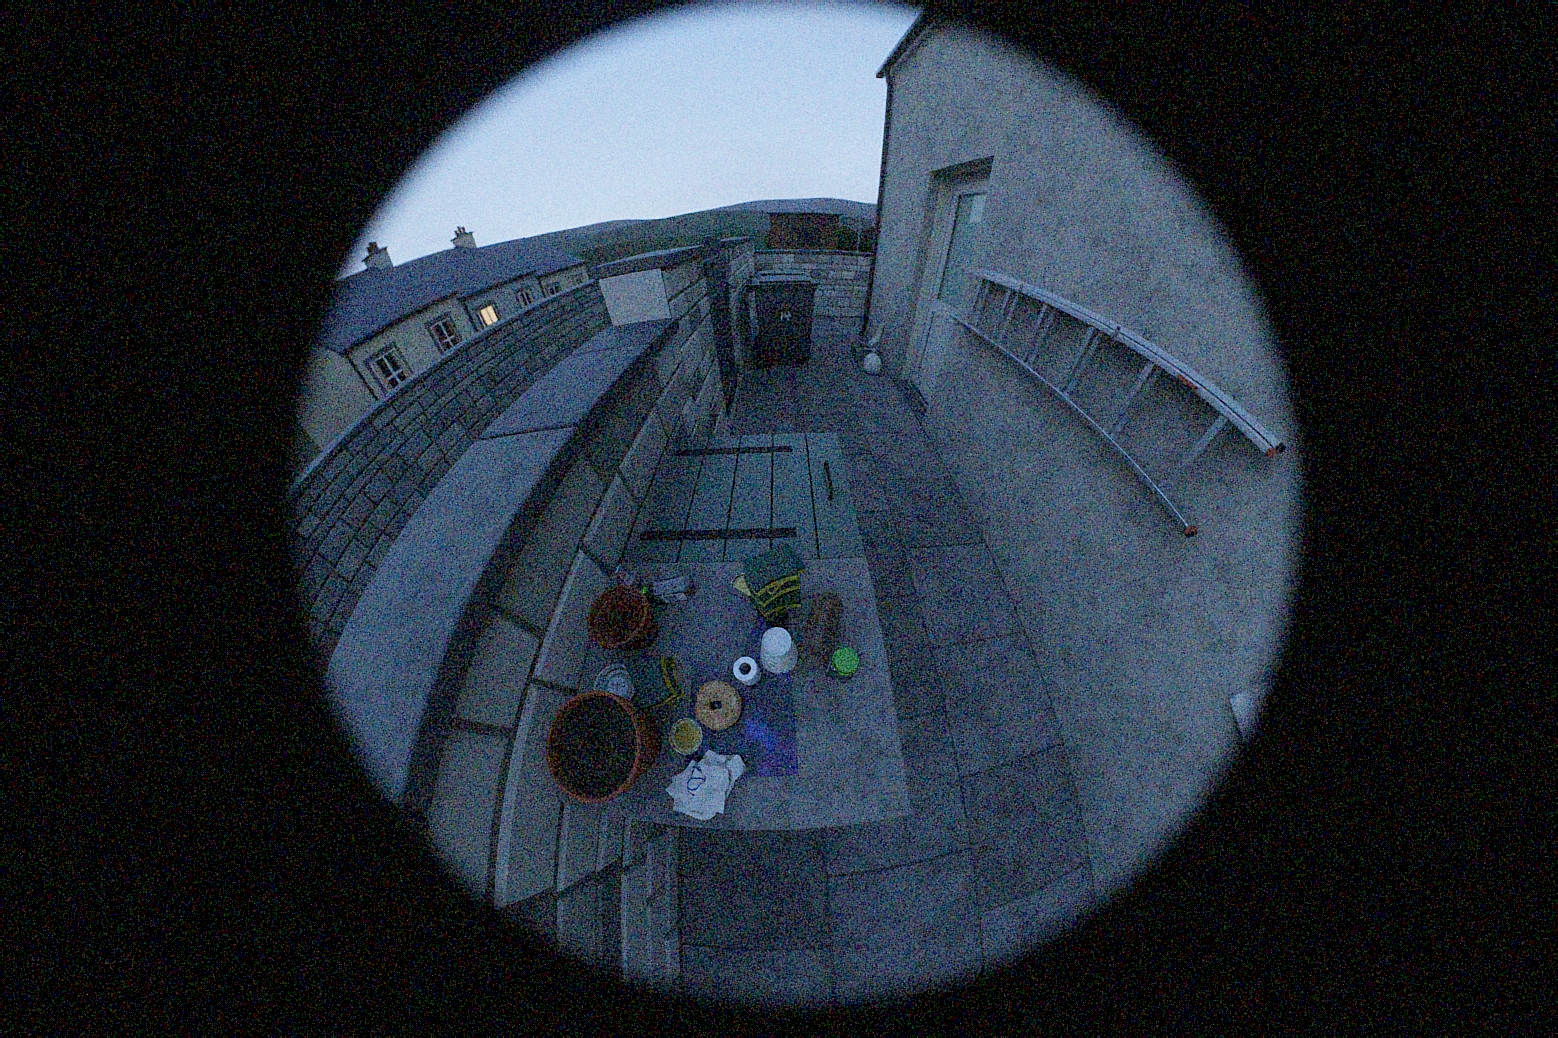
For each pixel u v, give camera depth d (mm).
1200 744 367
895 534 1765
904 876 675
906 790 395
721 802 372
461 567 313
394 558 306
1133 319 654
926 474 2132
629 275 949
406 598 265
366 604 242
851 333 4372
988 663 1232
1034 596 1281
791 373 3278
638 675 458
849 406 2769
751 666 485
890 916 570
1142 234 500
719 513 836
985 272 1328
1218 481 455
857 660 457
